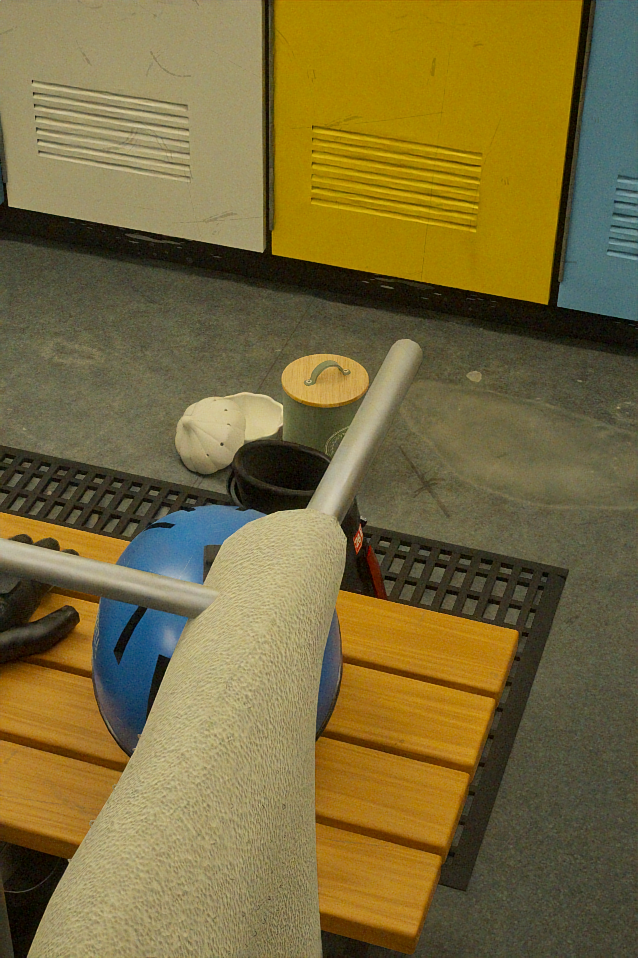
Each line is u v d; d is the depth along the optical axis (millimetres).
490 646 1672
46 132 2951
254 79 2759
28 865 1773
